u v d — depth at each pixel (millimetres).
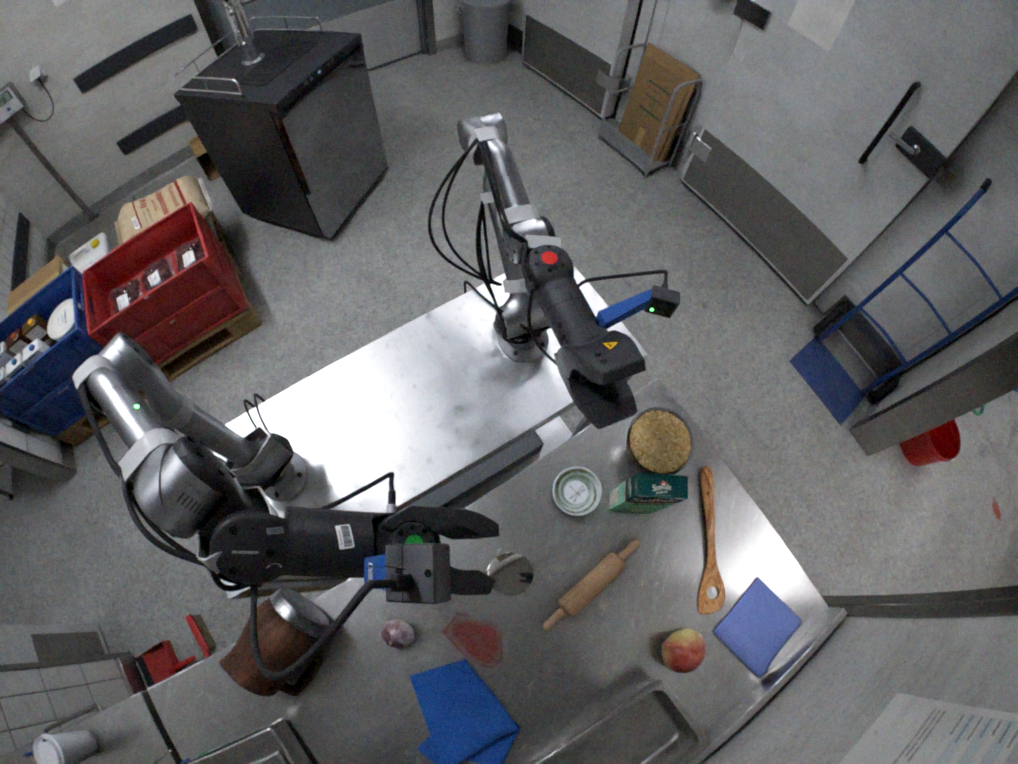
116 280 1688
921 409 1384
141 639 1431
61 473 1630
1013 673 277
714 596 770
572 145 2528
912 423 1448
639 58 2180
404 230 2243
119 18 1570
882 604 641
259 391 1888
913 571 1514
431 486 841
